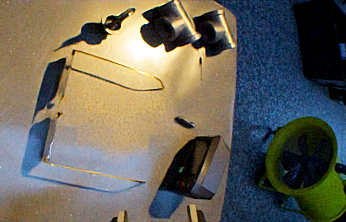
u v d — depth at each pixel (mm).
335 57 1187
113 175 387
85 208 374
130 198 401
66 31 334
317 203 1088
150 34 385
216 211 478
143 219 414
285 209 1460
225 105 461
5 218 332
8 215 333
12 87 317
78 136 359
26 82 323
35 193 344
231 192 1227
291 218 1508
